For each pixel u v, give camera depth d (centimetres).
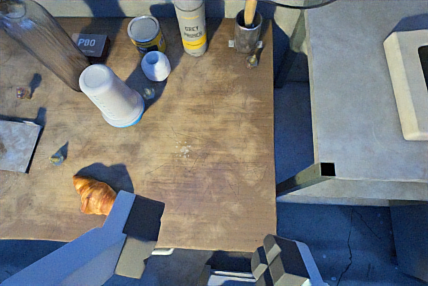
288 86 98.4
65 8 67.8
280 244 8.4
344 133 50.7
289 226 136.9
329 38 57.1
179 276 131.1
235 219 54.1
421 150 49.4
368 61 55.3
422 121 47.1
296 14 66.9
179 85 63.5
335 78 54.2
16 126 60.0
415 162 48.8
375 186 86.9
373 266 130.3
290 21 69.5
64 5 66.8
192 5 50.0
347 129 50.9
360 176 48.2
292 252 8.3
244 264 132.1
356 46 56.4
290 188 69.4
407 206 119.7
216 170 57.2
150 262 133.3
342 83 53.9
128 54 66.4
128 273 7.1
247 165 57.4
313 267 8.1
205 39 62.1
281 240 8.6
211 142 59.1
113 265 6.6
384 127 50.9
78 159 58.6
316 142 51.0
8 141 58.9
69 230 54.2
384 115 51.6
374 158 49.2
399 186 86.7
